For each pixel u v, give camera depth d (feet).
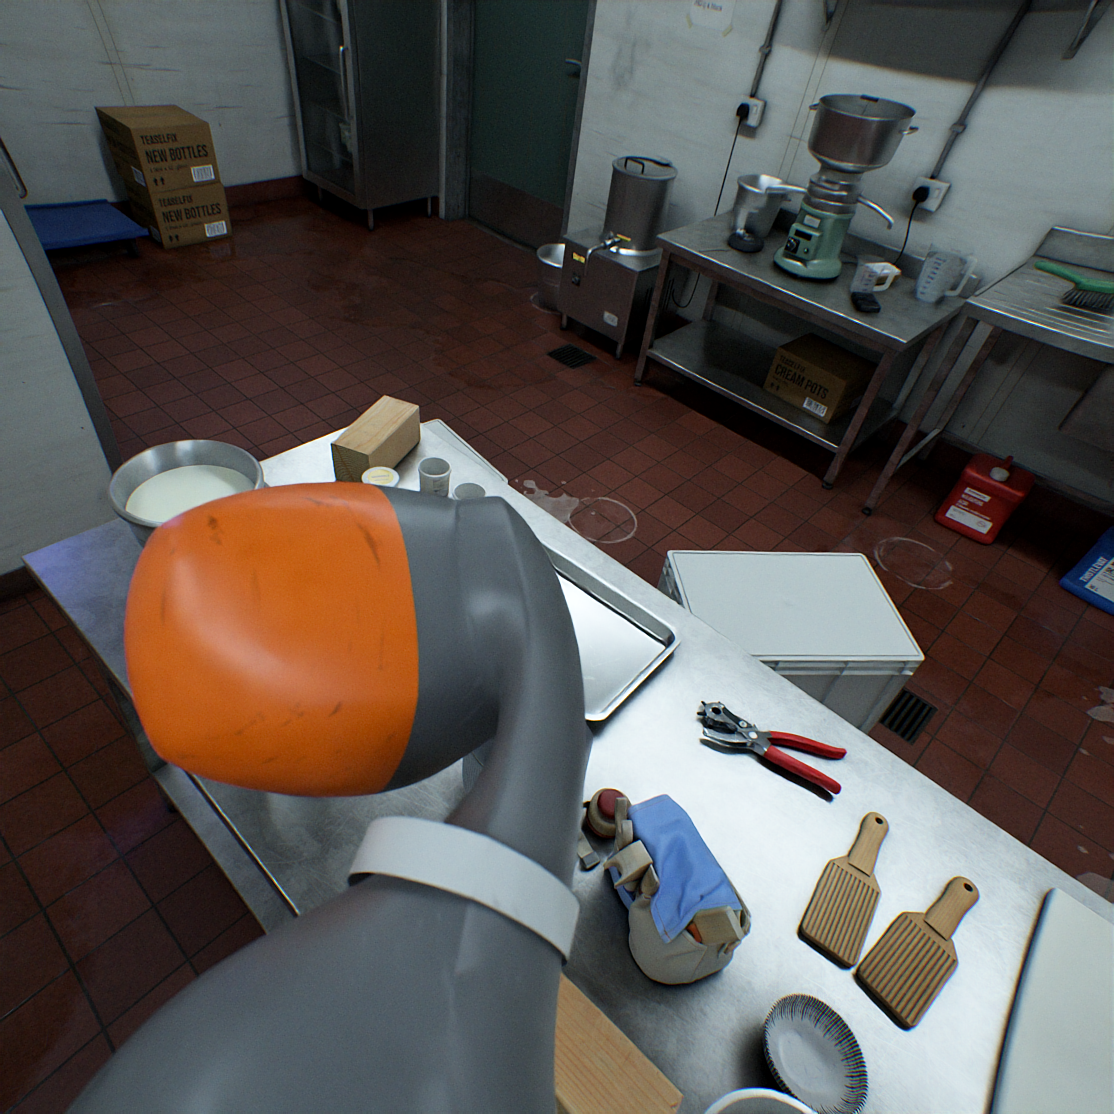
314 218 15.309
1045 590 9.287
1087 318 7.838
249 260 13.596
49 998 5.194
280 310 12.391
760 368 11.328
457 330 12.579
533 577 0.919
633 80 11.707
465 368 11.718
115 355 10.881
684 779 3.615
